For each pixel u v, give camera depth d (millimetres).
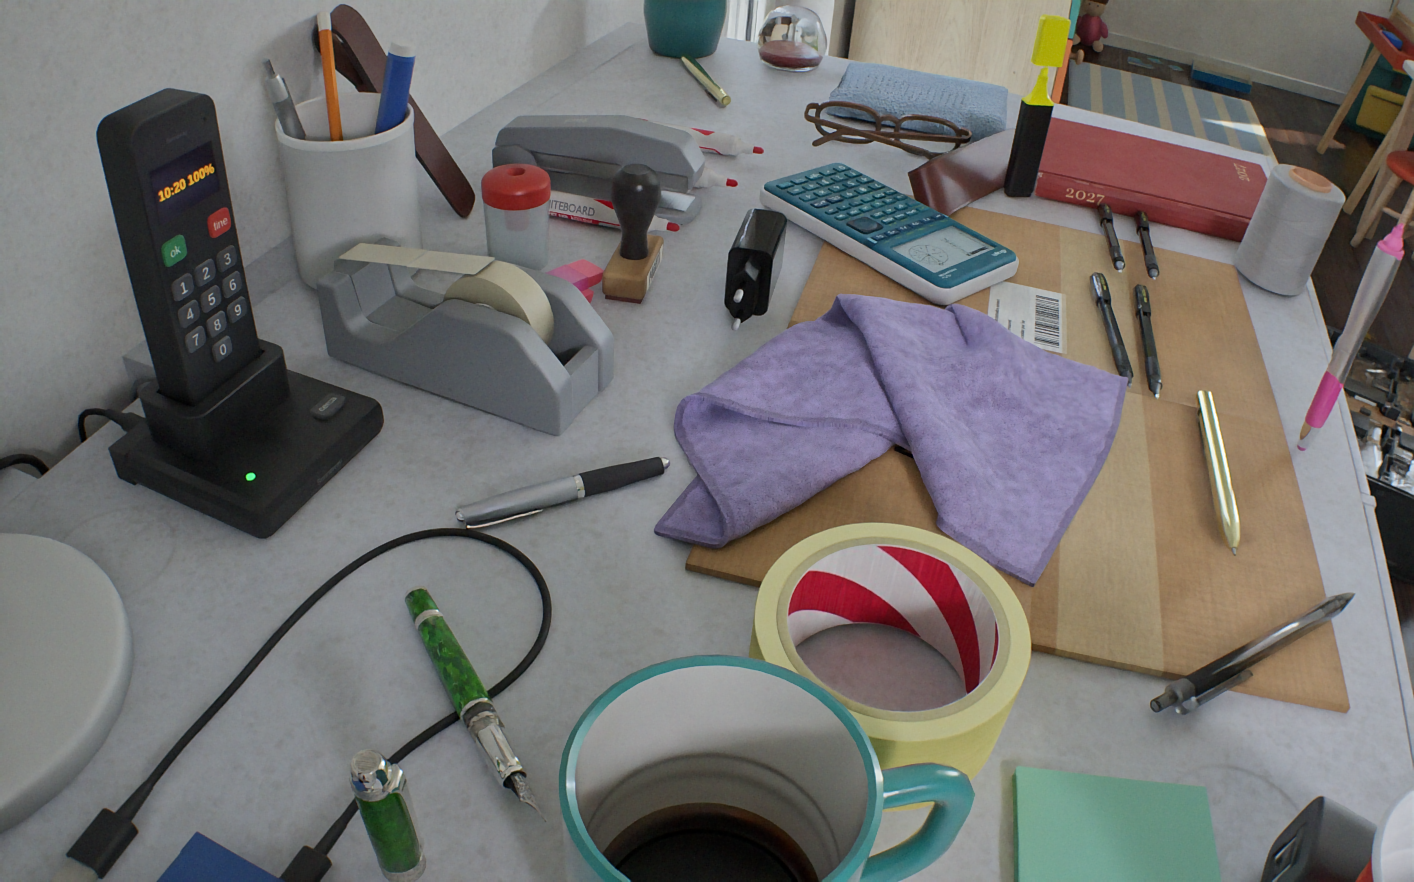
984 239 677
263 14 576
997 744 383
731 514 452
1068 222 765
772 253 598
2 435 470
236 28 558
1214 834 351
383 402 527
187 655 384
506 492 464
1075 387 564
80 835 314
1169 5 3846
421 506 467
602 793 290
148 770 339
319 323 581
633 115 868
